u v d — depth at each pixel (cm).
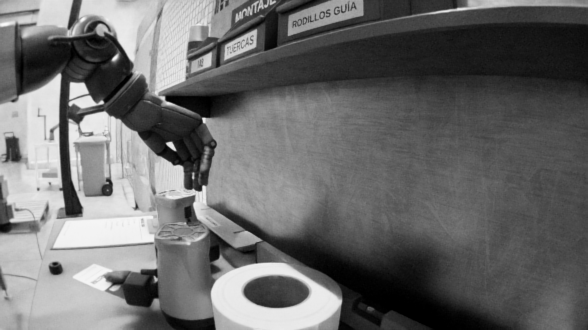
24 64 18.4
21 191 379.6
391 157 42.6
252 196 76.5
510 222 28.4
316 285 35.7
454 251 34.7
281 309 30.3
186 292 36.8
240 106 79.0
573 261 21.0
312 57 31.5
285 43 32.4
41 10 511.9
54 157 620.9
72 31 23.4
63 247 56.2
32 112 561.5
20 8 622.9
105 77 27.7
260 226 74.4
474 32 16.4
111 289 45.1
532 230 25.9
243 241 69.0
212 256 56.4
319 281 36.8
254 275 37.6
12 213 132.6
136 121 32.7
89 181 399.2
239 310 29.7
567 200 22.3
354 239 49.4
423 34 19.2
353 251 49.7
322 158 54.7
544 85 23.8
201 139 39.3
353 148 48.5
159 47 200.5
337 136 51.3
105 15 640.6
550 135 23.9
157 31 222.8
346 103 49.0
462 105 33.0
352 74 42.1
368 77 43.8
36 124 574.5
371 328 38.7
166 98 87.1
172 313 36.7
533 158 25.9
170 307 36.6
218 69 46.6
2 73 16.1
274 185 67.9
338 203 52.1
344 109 49.5
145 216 86.1
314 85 55.0
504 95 28.2
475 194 32.3
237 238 70.5
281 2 36.1
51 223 274.9
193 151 42.1
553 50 14.7
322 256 56.2
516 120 27.3
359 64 33.9
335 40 25.6
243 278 36.7
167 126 37.4
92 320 35.1
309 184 58.1
